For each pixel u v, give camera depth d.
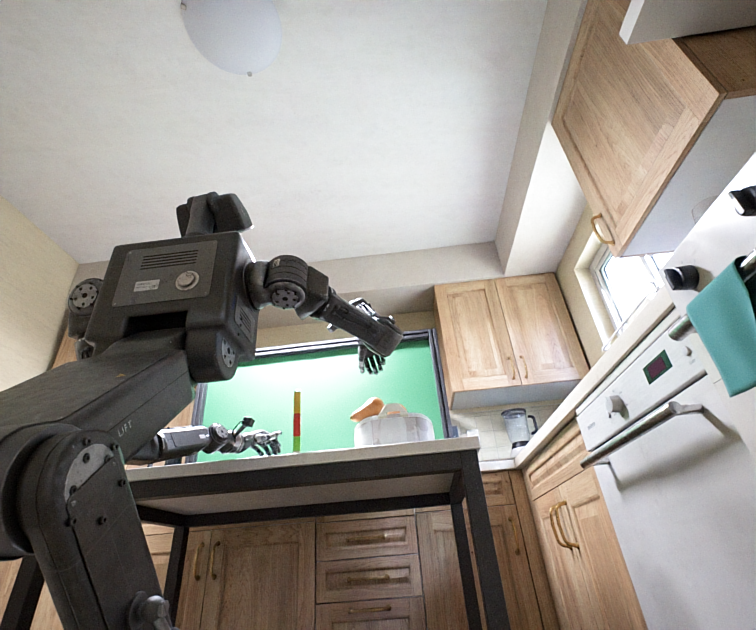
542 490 1.645
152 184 2.343
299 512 1.720
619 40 1.285
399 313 3.119
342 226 2.728
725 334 0.483
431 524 1.851
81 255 2.797
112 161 2.201
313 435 1.935
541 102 1.863
